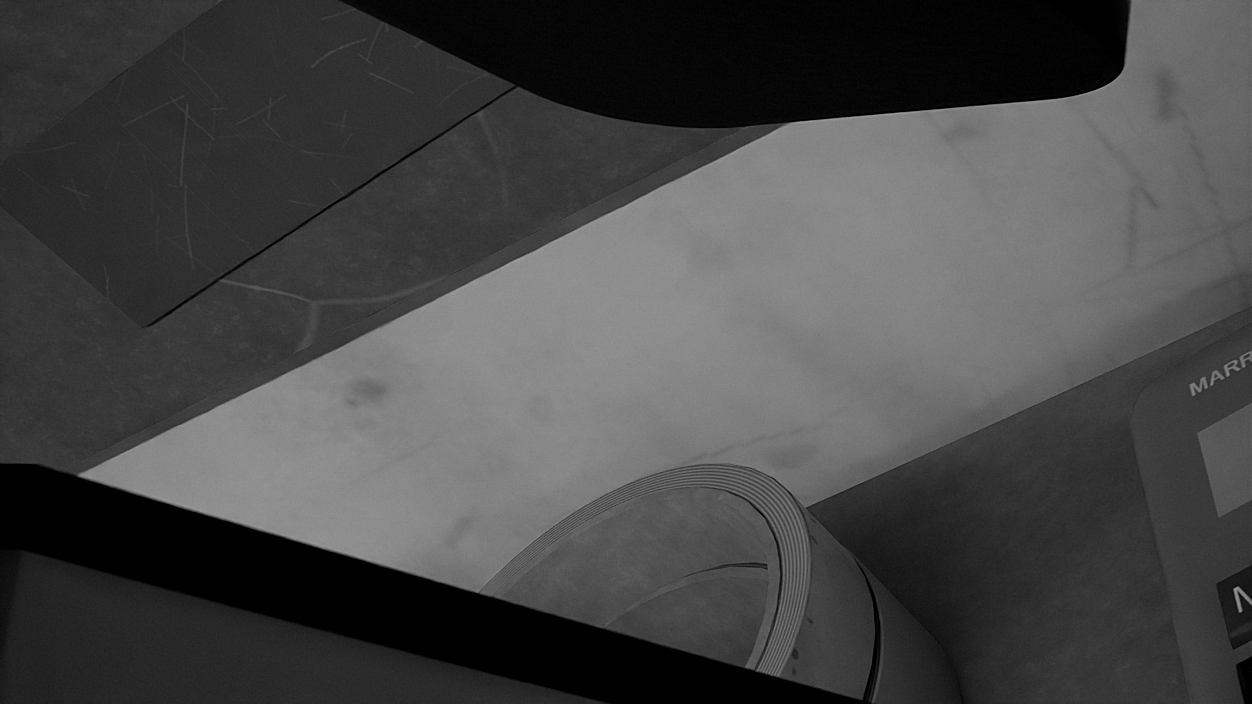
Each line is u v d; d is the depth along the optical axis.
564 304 0.525
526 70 0.089
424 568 0.580
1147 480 0.428
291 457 0.563
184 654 0.051
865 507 0.507
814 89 0.086
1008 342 0.516
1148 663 0.427
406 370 0.542
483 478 0.560
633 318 0.525
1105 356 0.515
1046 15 0.076
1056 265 0.502
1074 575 0.454
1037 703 0.438
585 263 0.517
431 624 0.056
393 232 0.510
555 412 0.544
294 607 0.053
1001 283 0.507
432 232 0.509
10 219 0.521
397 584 0.055
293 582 0.053
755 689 0.064
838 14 0.079
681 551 0.479
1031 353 0.517
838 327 0.519
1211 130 0.477
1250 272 0.497
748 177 0.498
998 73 0.081
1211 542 0.409
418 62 0.481
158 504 0.051
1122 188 0.488
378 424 0.553
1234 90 0.470
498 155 0.494
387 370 0.543
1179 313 0.506
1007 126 0.482
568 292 0.523
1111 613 0.441
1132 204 0.490
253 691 0.052
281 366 0.546
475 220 0.505
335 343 0.540
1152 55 0.468
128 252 0.521
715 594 0.481
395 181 0.502
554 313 0.527
